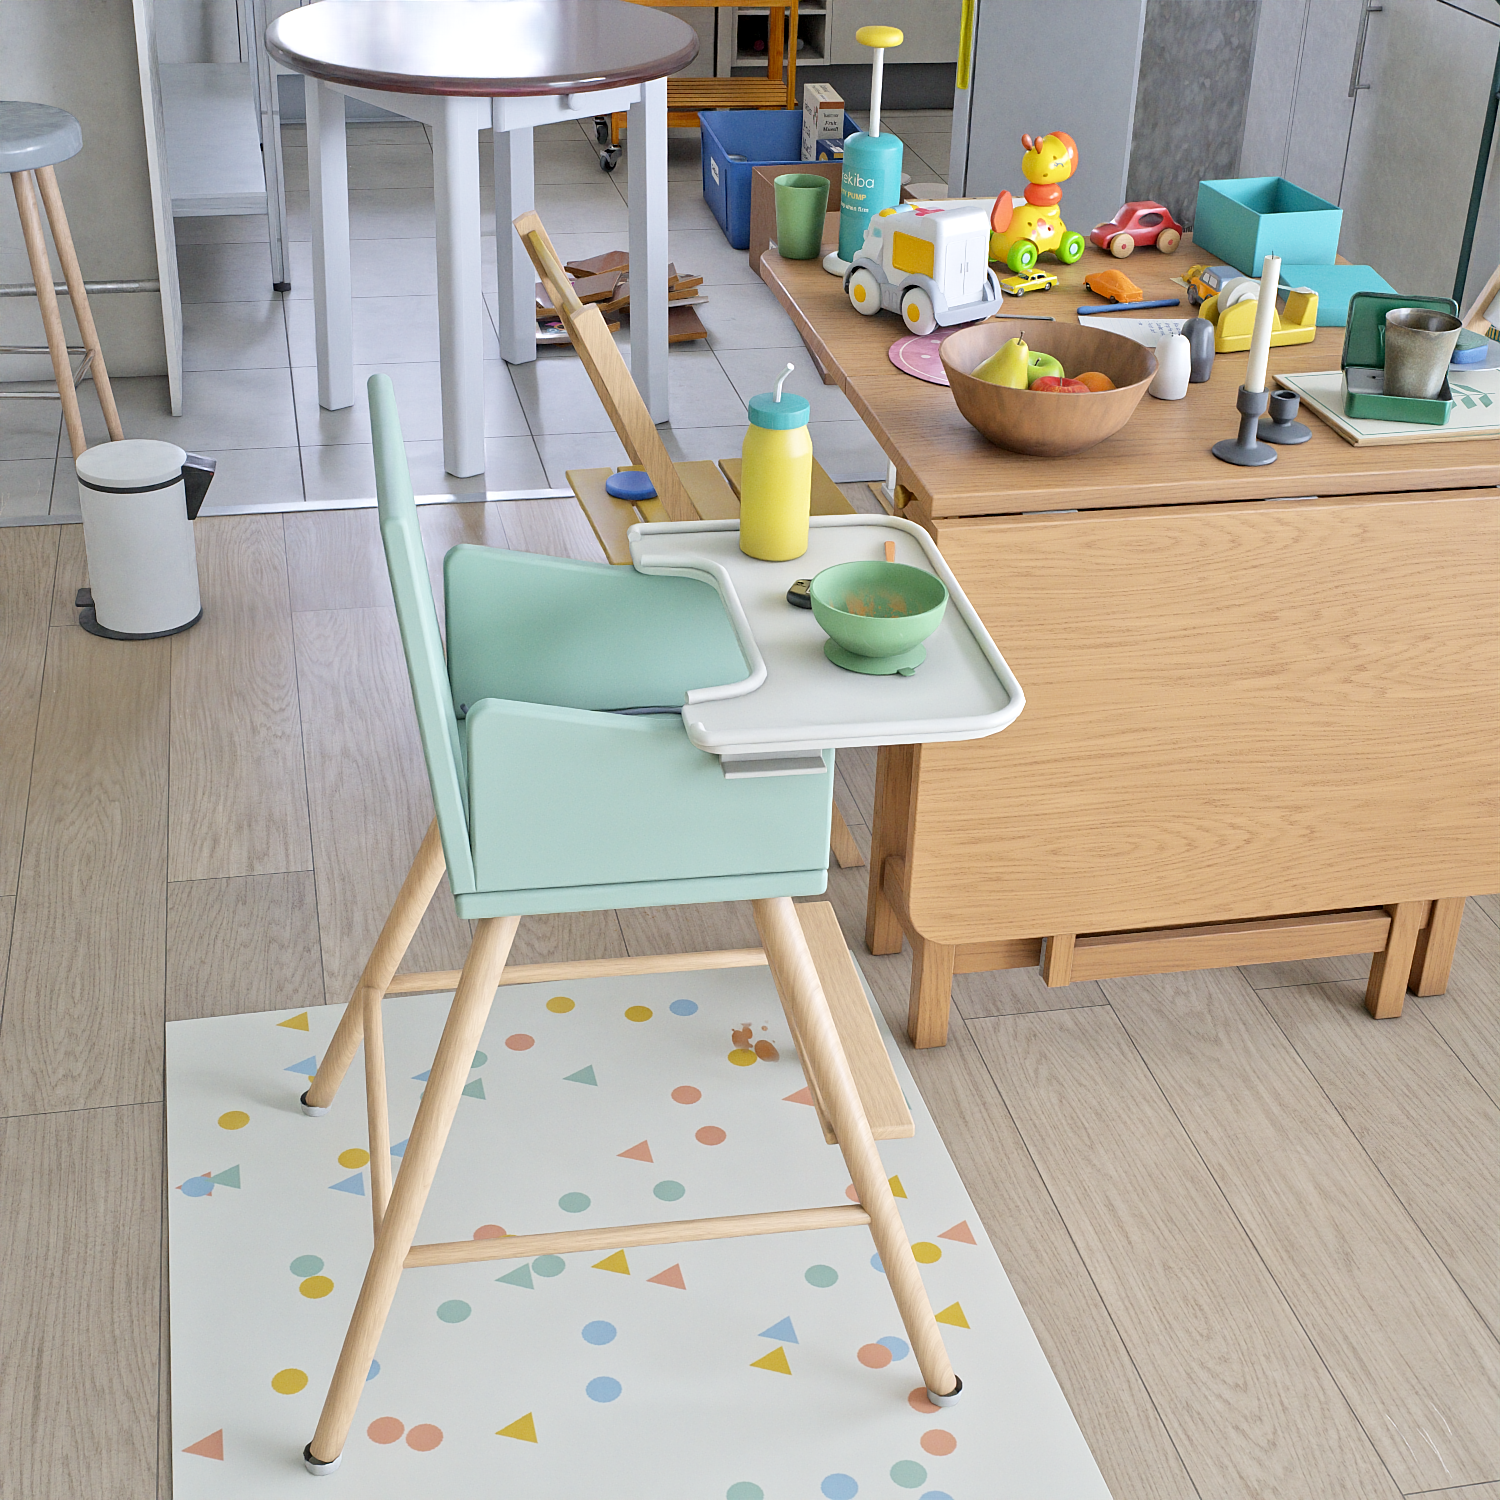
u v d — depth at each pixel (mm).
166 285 4392
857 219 2958
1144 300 2938
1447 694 2572
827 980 2389
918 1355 2235
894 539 2299
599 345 2673
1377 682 2544
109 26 4373
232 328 4992
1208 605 2448
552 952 2925
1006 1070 2737
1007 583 2383
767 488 2201
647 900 2038
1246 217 3029
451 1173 2535
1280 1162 2602
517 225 2979
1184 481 2402
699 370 4852
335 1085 2585
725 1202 2507
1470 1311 2398
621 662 2282
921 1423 2230
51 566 3893
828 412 4658
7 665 3570
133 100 4447
